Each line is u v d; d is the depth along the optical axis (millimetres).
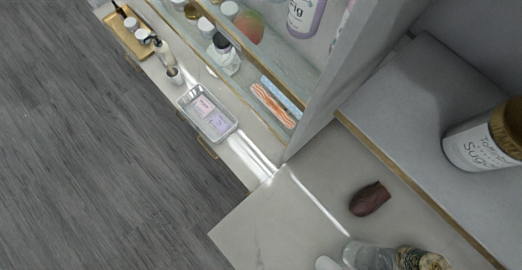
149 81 1874
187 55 1083
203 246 1559
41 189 1636
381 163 812
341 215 763
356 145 827
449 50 419
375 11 198
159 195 1641
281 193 778
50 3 2057
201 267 1525
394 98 392
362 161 812
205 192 1652
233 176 1686
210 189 1659
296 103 433
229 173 1691
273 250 731
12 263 1510
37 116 1778
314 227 752
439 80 403
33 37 1962
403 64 410
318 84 326
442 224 762
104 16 1132
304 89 902
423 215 768
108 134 1751
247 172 945
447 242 747
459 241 749
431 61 412
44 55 1919
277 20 737
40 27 1989
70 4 2059
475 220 342
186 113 933
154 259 1532
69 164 1686
